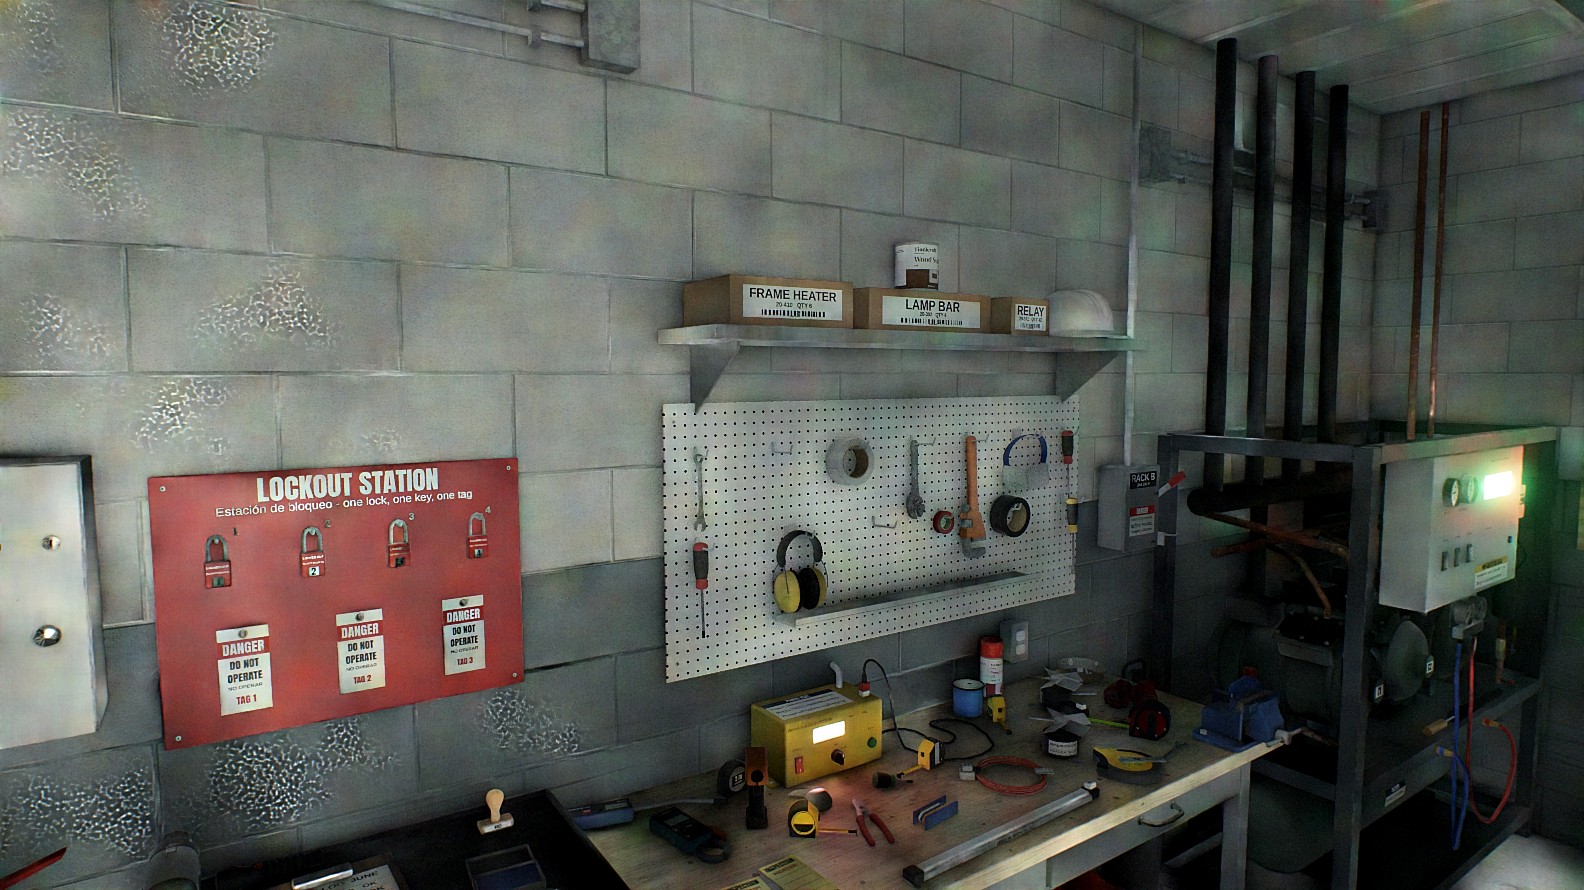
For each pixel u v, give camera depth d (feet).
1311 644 8.758
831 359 6.991
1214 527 10.334
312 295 4.909
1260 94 9.526
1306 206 10.022
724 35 6.269
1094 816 5.861
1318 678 8.836
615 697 6.115
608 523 6.005
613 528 6.028
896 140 7.227
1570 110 10.407
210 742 4.734
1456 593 8.872
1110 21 8.684
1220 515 9.187
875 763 6.688
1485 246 11.200
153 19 4.418
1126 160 8.960
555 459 5.766
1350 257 11.864
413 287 5.206
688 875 5.183
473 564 5.476
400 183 5.129
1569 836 10.712
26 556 3.893
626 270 5.963
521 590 5.670
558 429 5.765
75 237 4.300
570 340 5.772
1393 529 8.649
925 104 7.380
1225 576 10.544
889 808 5.988
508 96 5.446
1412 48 9.630
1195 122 9.610
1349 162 11.688
